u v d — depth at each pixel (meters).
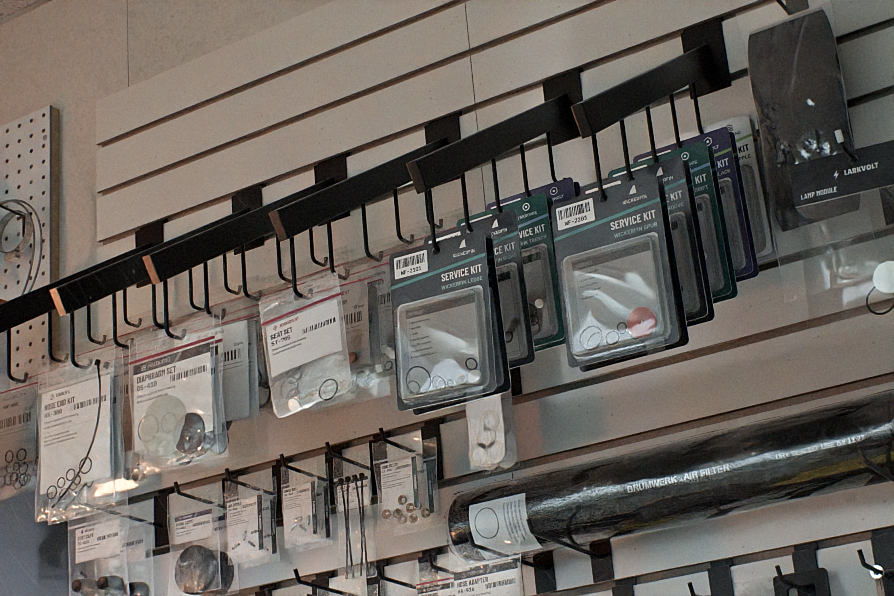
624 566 1.783
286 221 1.707
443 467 1.940
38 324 2.375
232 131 2.265
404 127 2.103
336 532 1.999
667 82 1.740
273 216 1.703
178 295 2.241
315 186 2.097
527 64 2.024
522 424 1.897
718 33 1.885
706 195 1.634
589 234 1.530
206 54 2.331
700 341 1.802
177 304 2.238
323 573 2.002
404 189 2.094
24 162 2.482
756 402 1.748
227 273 2.203
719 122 1.802
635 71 1.936
